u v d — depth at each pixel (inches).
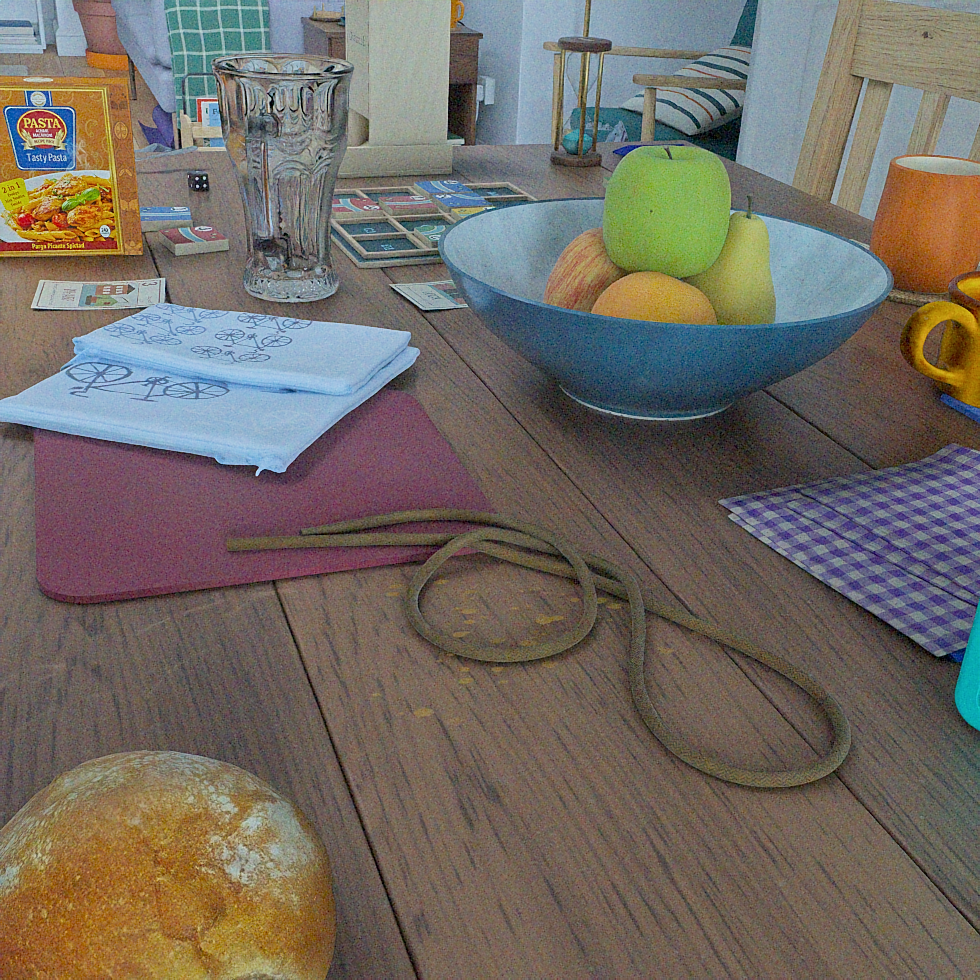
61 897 11.74
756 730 17.98
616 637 20.01
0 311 32.60
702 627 20.05
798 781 16.78
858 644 20.17
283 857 12.70
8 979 11.57
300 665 18.90
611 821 16.10
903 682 19.27
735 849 15.75
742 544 23.04
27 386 28.17
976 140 47.03
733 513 24.04
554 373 27.20
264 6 158.65
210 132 153.84
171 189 45.39
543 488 24.75
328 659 19.07
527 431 27.39
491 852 15.49
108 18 243.88
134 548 21.50
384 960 13.89
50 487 23.41
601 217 33.10
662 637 20.07
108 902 11.66
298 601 20.53
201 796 12.69
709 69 140.26
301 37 162.65
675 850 15.68
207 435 24.47
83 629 19.50
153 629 19.59
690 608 20.95
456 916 14.52
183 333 30.12
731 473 25.81
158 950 11.57
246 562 21.25
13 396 26.35
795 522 23.57
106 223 37.09
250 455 24.04
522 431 27.25
